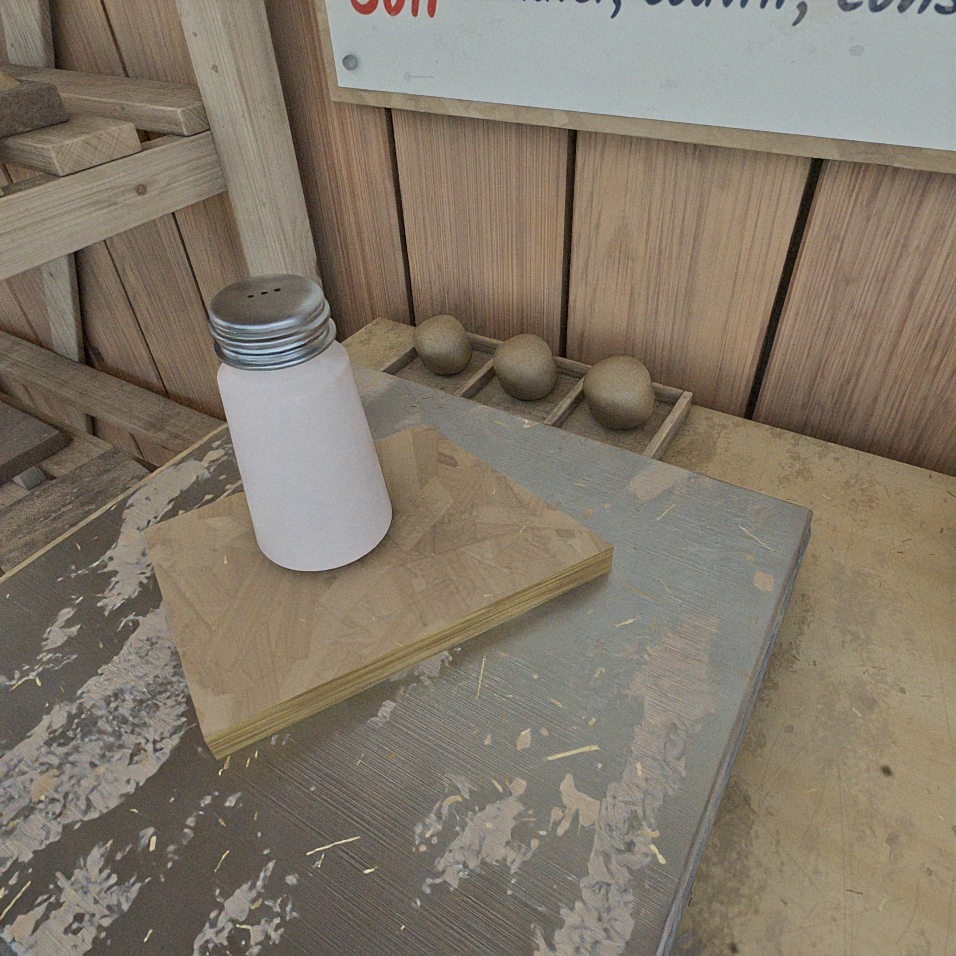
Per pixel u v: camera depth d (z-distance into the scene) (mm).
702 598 275
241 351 213
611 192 419
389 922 192
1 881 204
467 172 463
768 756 271
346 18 419
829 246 373
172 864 206
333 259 580
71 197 418
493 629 267
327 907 196
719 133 349
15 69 596
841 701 287
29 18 573
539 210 452
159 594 287
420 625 251
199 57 450
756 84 327
